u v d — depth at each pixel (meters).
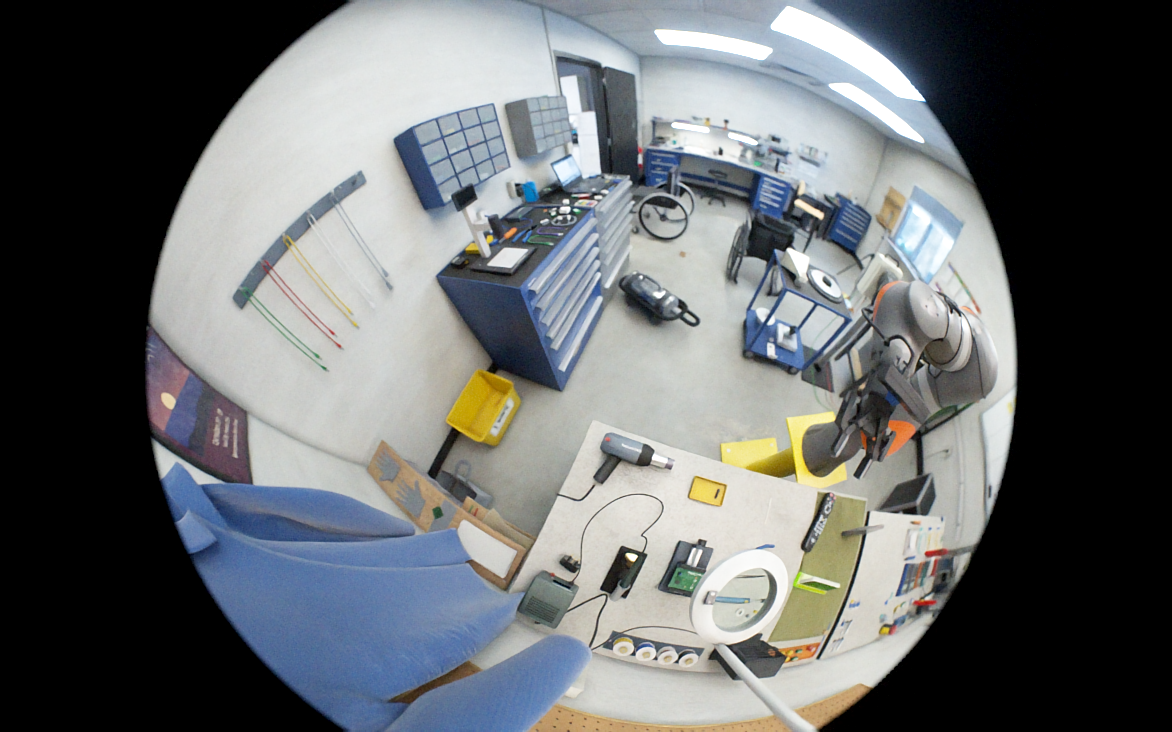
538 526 1.235
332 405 0.694
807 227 2.591
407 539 0.440
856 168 1.298
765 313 1.551
